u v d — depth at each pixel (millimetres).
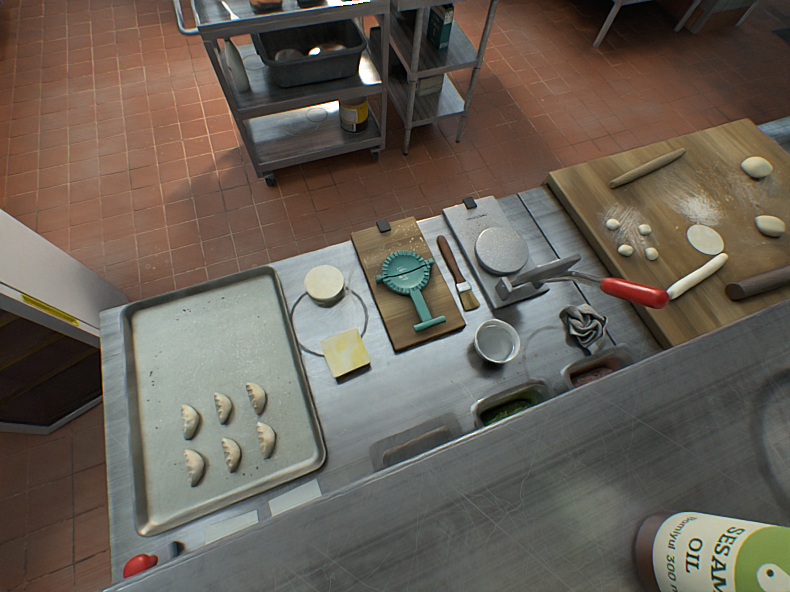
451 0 1501
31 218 1902
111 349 743
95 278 1519
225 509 634
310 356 758
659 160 984
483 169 2221
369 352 769
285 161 1891
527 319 821
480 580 204
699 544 176
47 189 1985
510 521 217
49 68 2400
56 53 2469
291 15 1324
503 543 212
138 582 196
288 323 762
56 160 2075
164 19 2695
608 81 2661
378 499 218
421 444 606
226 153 2166
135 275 1793
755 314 287
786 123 1166
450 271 864
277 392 722
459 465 229
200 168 2106
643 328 827
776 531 156
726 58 2867
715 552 166
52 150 2104
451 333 797
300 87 1681
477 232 897
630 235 901
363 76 1738
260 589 197
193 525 622
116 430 679
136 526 596
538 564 209
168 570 199
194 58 2526
